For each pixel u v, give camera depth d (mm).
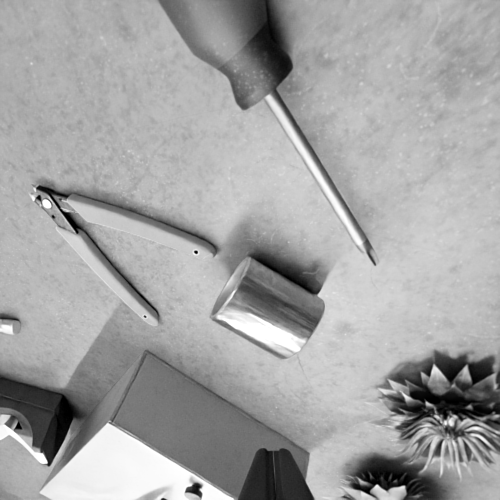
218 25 168
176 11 173
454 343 262
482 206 207
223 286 294
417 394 278
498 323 244
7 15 223
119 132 245
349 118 200
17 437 477
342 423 349
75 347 408
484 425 263
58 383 467
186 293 310
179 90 218
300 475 78
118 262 313
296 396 346
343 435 359
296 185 230
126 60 217
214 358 349
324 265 257
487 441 275
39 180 288
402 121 194
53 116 252
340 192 225
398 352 282
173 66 211
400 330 269
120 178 265
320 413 350
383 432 339
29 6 217
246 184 239
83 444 384
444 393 265
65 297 362
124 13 204
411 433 290
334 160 215
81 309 365
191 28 173
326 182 207
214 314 274
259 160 228
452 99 185
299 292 252
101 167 264
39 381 479
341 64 188
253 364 337
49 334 408
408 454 347
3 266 363
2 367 486
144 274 312
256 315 249
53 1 211
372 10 175
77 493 459
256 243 263
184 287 307
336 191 210
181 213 266
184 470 335
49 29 220
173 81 216
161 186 259
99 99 236
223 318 257
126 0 200
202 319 323
